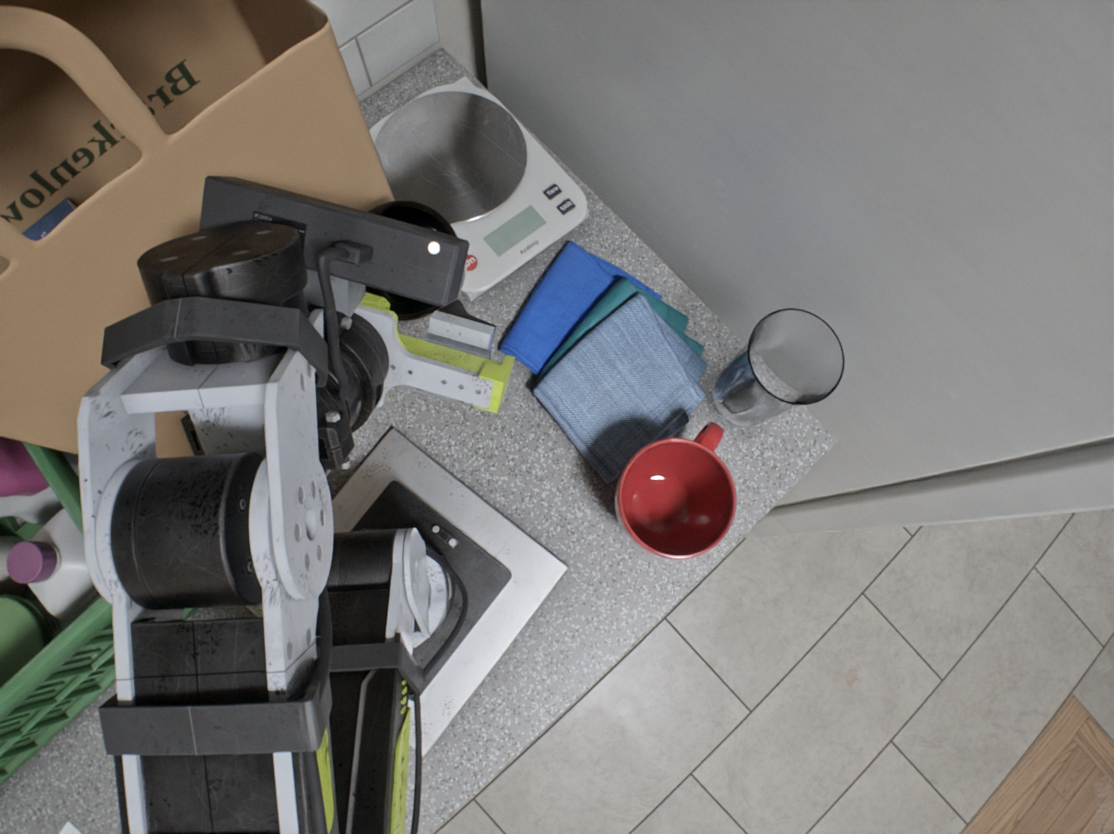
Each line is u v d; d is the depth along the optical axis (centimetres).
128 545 19.4
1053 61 27.0
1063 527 155.4
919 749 142.0
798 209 49.1
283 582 20.3
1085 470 42.6
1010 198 33.9
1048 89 28.1
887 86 35.3
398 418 60.9
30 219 44.2
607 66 55.1
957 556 152.3
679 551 53.6
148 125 27.5
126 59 40.8
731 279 64.1
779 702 143.1
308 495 22.5
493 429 61.2
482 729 55.3
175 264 21.6
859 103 37.7
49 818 51.2
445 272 27.9
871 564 150.9
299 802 19.5
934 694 144.9
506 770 137.2
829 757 140.8
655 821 136.3
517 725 55.6
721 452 61.8
